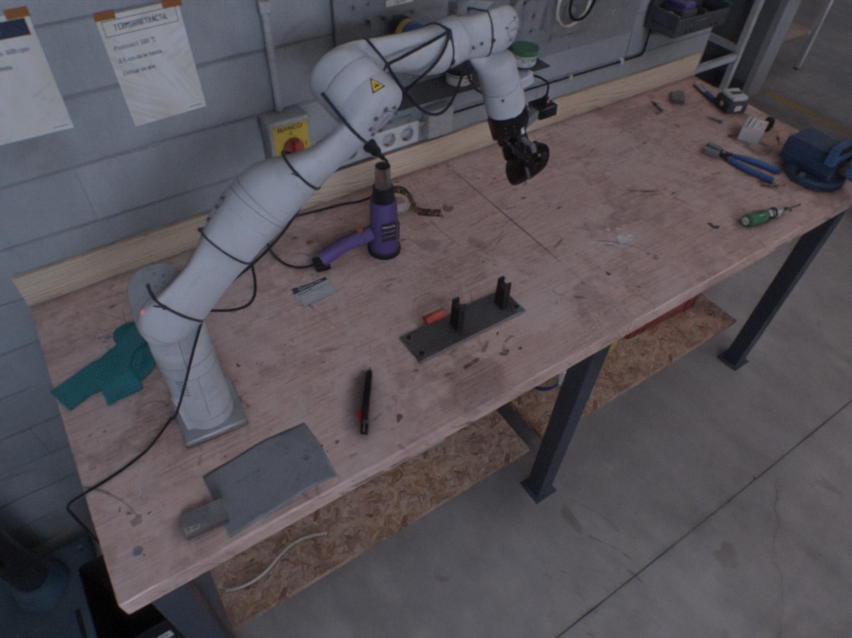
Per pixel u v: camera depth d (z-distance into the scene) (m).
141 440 1.073
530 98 1.762
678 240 1.495
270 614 1.718
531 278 1.386
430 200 1.576
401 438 1.092
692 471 2.064
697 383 2.322
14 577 1.550
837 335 2.513
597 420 2.195
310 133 1.349
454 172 1.668
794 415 2.232
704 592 1.790
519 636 1.696
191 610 1.113
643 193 1.625
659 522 1.936
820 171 1.648
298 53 1.274
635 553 1.866
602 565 1.838
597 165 1.711
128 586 0.903
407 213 1.537
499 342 1.253
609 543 1.886
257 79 1.261
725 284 2.705
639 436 2.154
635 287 1.376
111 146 1.182
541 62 1.565
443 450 1.869
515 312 1.304
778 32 3.599
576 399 1.554
